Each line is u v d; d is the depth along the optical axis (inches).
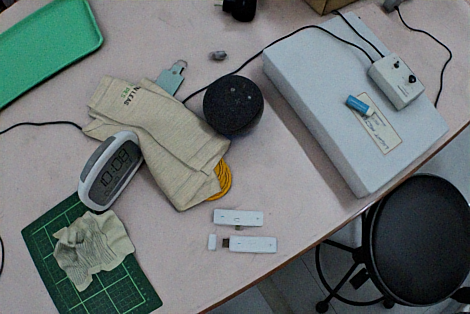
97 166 19.08
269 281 53.09
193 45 25.77
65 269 20.25
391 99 21.33
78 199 21.95
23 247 20.92
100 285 20.22
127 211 21.86
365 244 32.65
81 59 25.57
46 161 22.89
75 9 27.36
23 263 20.56
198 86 24.62
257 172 22.68
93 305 19.79
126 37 26.14
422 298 29.09
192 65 25.18
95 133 22.79
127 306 19.86
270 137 23.42
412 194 32.29
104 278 20.38
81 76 25.05
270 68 23.23
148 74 24.98
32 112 24.15
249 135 23.46
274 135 23.46
